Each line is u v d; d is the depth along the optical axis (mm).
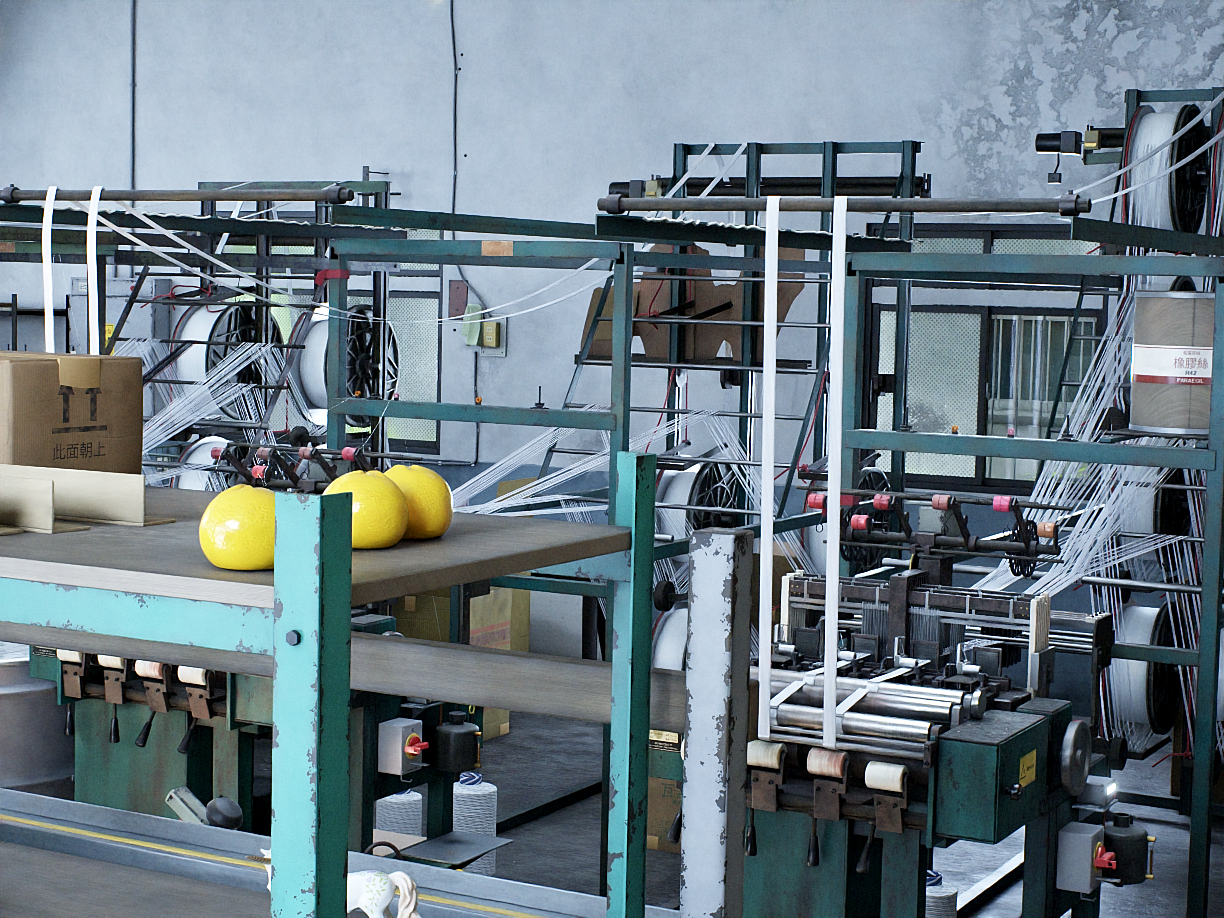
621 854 1727
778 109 9702
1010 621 4333
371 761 5078
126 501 1626
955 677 4238
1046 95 9099
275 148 11085
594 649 9453
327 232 6022
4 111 11981
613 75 10101
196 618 1358
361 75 10797
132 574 1380
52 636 2071
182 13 11327
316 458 5286
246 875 1972
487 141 10460
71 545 1500
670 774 4177
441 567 1433
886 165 9467
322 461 5309
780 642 4459
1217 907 6331
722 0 9804
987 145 9238
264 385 7300
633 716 1684
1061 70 9061
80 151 11728
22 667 5205
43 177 11870
